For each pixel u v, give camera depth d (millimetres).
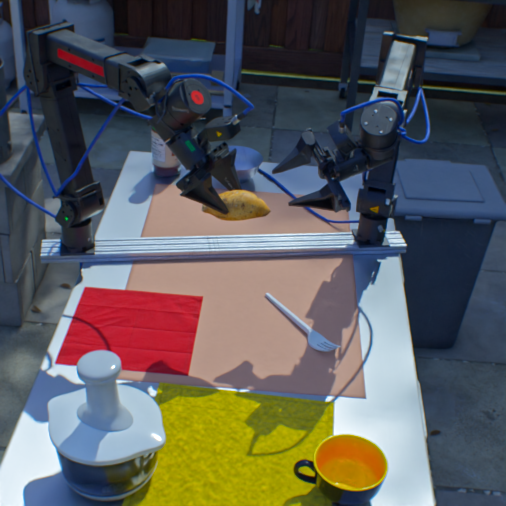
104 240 1795
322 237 1856
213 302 1669
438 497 2459
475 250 2765
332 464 1302
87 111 4509
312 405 1438
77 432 1202
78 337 1554
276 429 1386
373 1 4869
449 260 2789
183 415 1400
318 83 5085
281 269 1779
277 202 2012
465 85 5099
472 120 4721
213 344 1562
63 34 1524
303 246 1827
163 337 1569
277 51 5057
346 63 4725
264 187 2070
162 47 4560
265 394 1460
